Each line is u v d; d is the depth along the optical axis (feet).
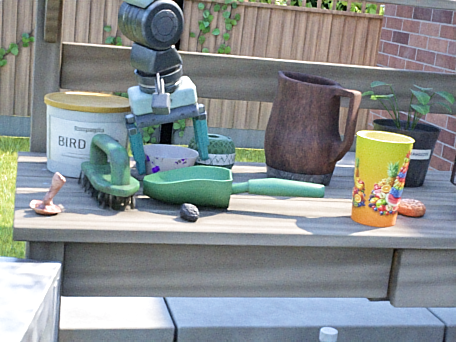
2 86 18.590
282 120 4.296
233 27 19.520
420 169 4.587
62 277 3.379
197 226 3.460
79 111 3.953
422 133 4.490
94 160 3.873
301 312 5.641
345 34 20.241
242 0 19.306
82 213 3.475
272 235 3.488
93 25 18.726
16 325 2.656
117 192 3.495
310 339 5.457
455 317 5.841
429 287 3.822
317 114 4.247
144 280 3.534
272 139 4.336
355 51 20.413
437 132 4.546
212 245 3.569
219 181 3.616
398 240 3.643
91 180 3.643
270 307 5.672
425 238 3.674
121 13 3.699
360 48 20.404
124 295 3.530
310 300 5.878
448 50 13.521
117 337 5.118
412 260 3.763
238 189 3.745
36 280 3.052
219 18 19.396
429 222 3.909
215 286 3.622
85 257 3.444
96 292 3.495
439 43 13.826
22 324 2.667
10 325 2.651
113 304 5.445
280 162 4.323
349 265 3.758
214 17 19.331
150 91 3.784
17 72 18.595
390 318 5.698
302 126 4.252
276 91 4.389
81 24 18.651
